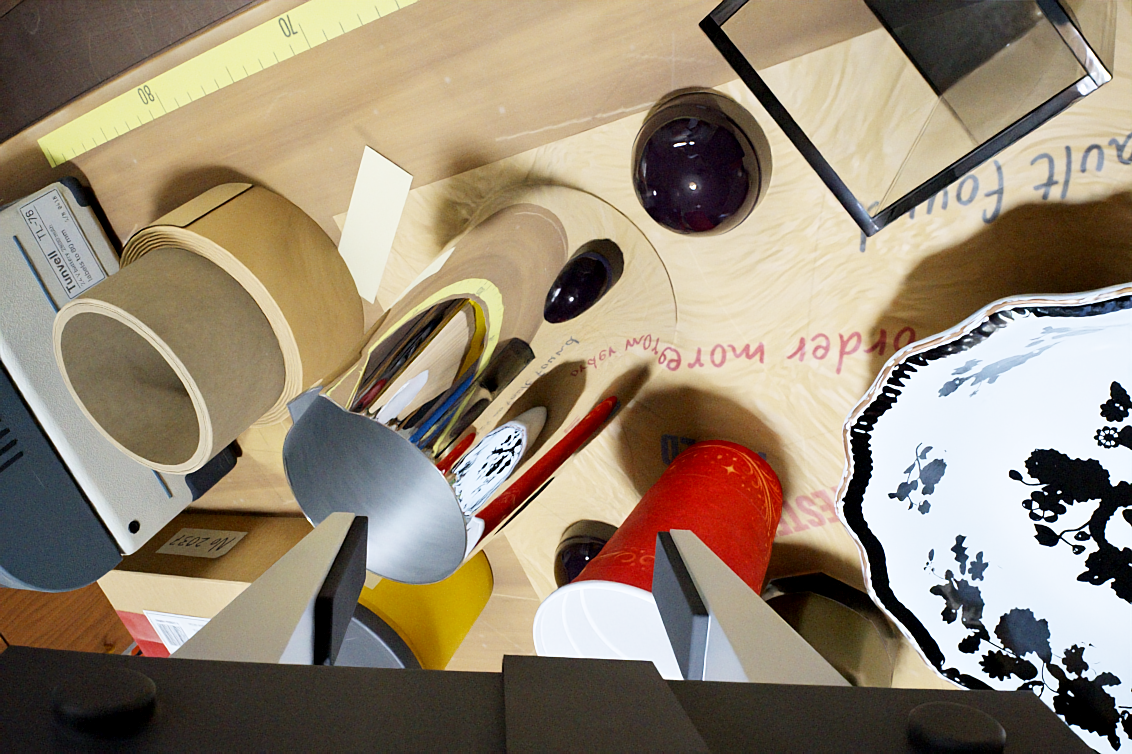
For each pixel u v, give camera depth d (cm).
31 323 49.1
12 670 6.4
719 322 40.4
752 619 12.3
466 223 40.6
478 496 31.6
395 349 32.8
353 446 37.6
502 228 37.8
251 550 58.7
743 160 34.5
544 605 36.7
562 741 5.2
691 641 12.7
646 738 5.4
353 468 37.3
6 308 48.0
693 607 12.8
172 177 49.5
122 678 6.1
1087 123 30.8
